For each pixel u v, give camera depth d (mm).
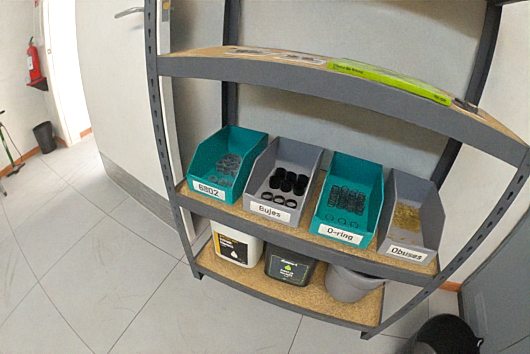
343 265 519
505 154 243
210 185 589
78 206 1120
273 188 668
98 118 1013
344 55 581
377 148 699
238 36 653
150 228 1097
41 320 512
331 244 525
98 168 1466
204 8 624
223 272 832
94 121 1072
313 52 609
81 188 1257
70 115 1591
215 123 883
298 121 755
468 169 593
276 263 748
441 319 605
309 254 539
